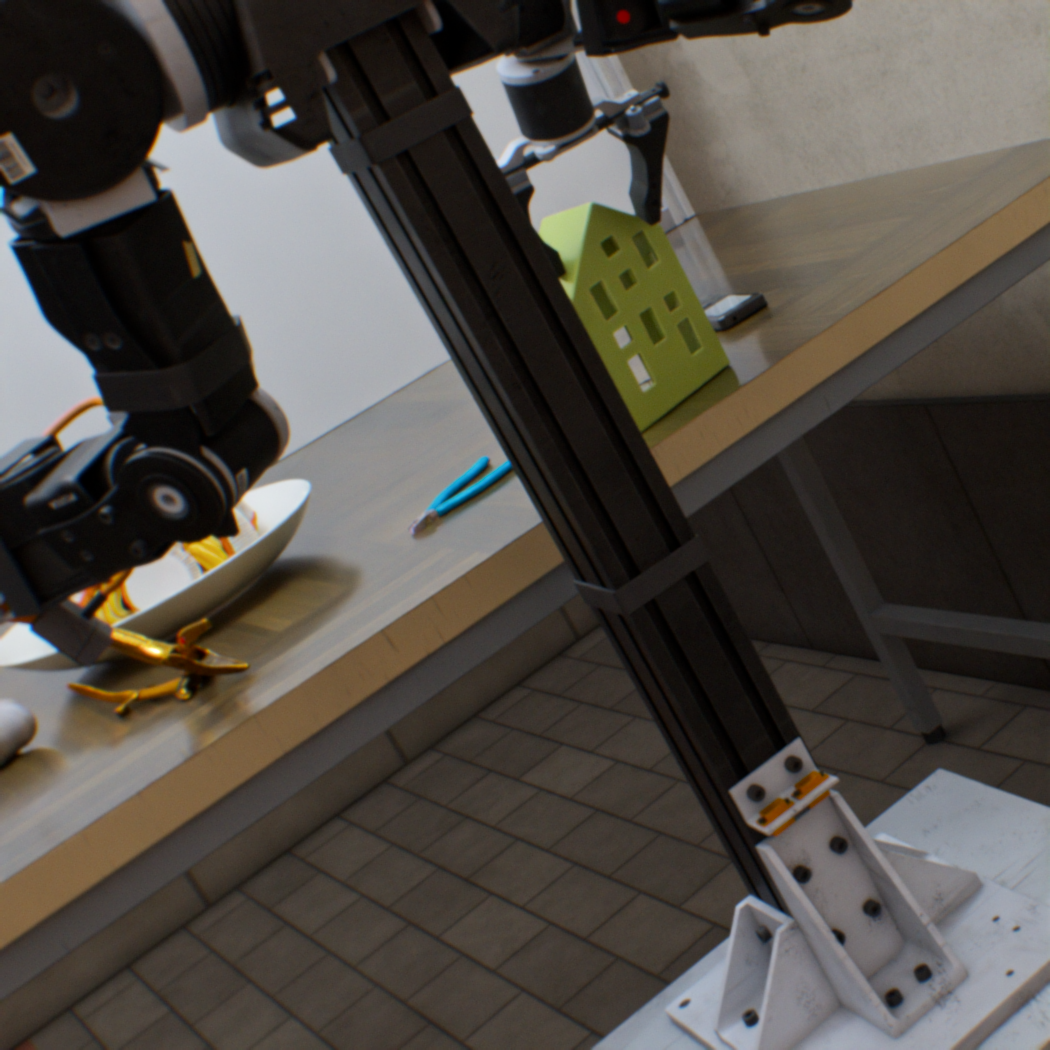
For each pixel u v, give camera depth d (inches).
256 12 35.45
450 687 131.38
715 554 118.38
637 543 41.29
